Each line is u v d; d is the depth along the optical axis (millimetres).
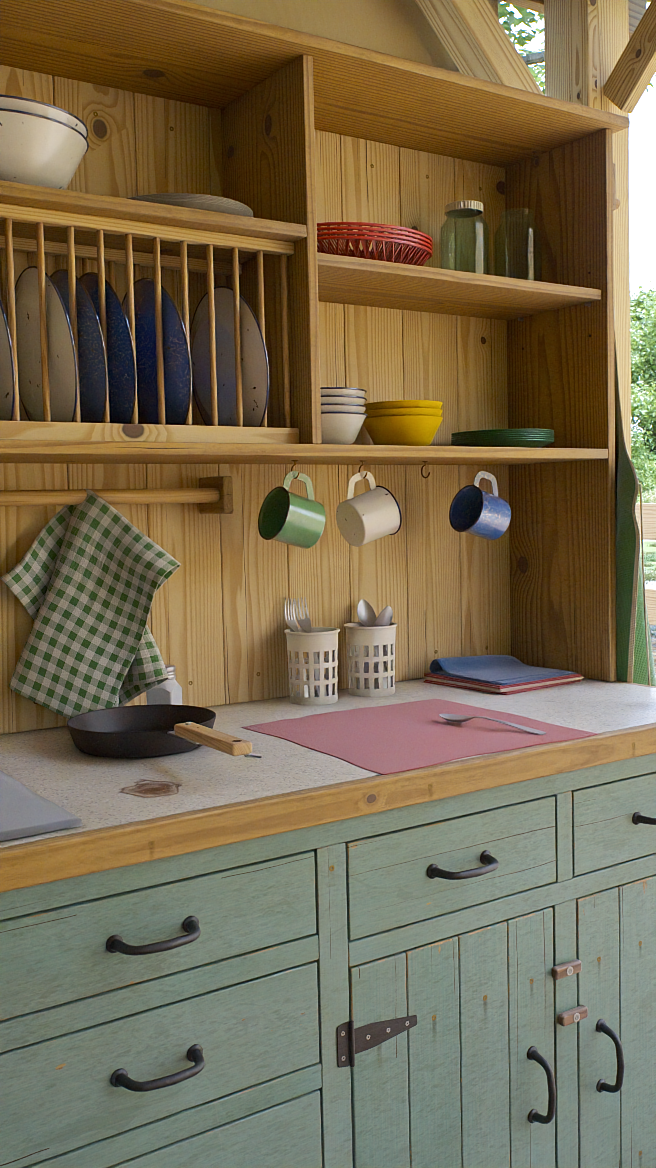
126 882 1247
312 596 2058
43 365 1525
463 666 2166
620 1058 1661
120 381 1584
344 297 2003
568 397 2169
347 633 2032
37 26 1573
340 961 1417
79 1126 1226
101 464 1816
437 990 1510
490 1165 1578
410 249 1897
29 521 1753
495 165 2266
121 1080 1238
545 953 1624
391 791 1415
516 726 1675
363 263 1774
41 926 1193
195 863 1295
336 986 1415
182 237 1626
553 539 2223
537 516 2258
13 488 1737
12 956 1176
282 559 2018
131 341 1553
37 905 1190
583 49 2498
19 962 1181
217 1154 1326
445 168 2195
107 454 1534
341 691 2081
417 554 2193
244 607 1977
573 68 2526
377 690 2012
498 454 1935
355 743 1615
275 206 1777
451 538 2240
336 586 2087
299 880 1377
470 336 2248
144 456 1612
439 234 2193
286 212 1750
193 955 1298
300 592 2042
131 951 1216
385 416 1958
